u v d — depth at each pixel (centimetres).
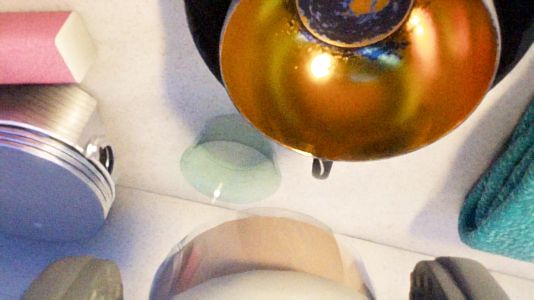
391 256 37.1
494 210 29.1
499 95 26.5
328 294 8.2
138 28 26.2
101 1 25.3
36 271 31.6
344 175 32.6
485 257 37.2
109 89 29.6
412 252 37.7
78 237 31.4
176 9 25.0
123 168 35.0
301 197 34.9
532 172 25.2
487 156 29.8
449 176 31.4
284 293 8.0
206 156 33.0
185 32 25.9
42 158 26.0
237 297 7.9
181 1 24.7
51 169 26.6
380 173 32.0
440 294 8.8
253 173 33.7
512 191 27.1
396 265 36.7
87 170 27.4
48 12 25.8
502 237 28.7
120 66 28.2
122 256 33.1
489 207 30.1
